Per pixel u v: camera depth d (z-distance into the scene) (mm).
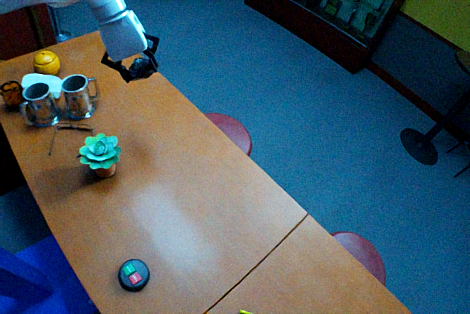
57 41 2746
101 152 697
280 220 806
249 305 642
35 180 717
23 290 919
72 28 2956
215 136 953
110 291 595
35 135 806
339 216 2096
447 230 2213
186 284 646
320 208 2109
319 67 3384
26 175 719
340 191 2248
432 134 2654
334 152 2511
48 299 1089
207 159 888
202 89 2675
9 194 1347
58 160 773
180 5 3734
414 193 2408
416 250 2025
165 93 1035
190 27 3376
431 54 2952
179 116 977
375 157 2590
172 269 661
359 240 1139
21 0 382
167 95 1030
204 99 2593
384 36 3280
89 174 770
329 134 2647
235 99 2677
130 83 1033
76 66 1039
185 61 2904
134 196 760
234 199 820
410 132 2949
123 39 601
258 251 735
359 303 687
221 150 921
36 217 1312
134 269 617
